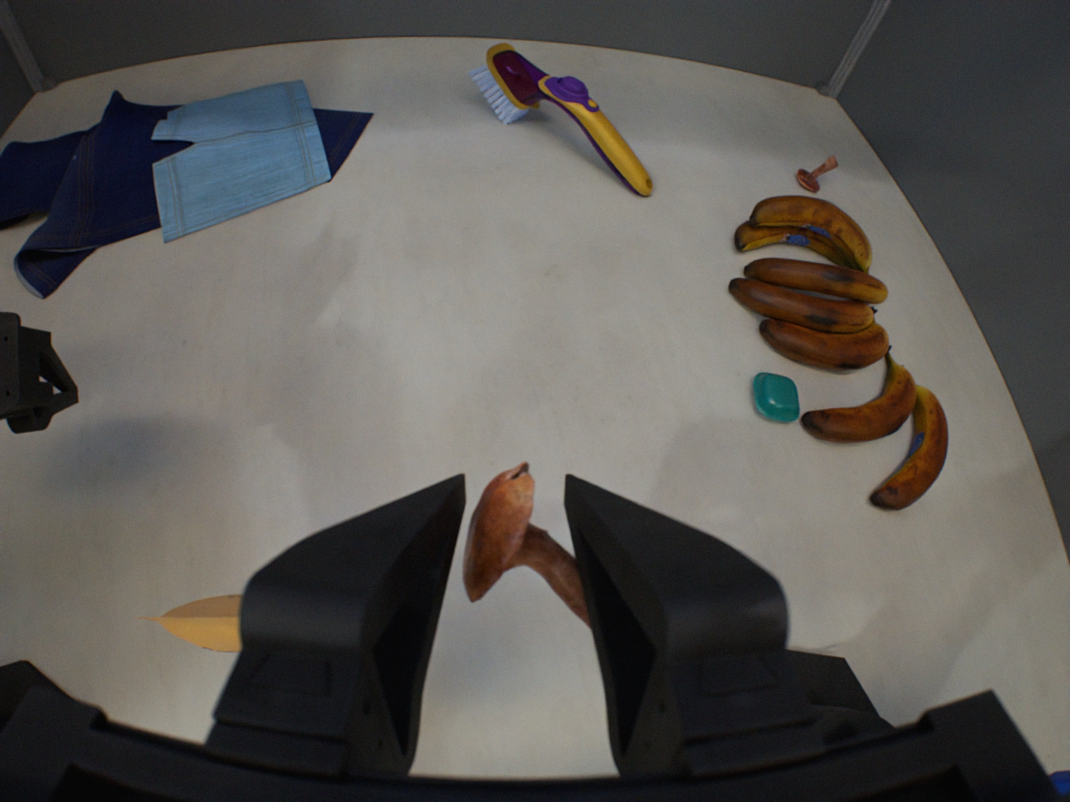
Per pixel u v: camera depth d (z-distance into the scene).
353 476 0.361
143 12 0.510
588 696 0.314
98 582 0.294
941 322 0.528
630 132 0.590
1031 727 0.318
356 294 0.431
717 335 0.461
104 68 0.564
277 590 0.068
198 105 0.523
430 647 0.107
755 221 0.486
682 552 0.085
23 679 0.242
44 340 0.184
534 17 0.642
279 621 0.066
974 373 0.501
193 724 0.267
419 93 0.578
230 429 0.362
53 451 0.328
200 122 0.489
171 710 0.268
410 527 0.097
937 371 0.490
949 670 0.342
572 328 0.442
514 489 0.125
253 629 0.065
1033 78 0.392
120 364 0.371
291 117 0.526
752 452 0.412
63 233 0.403
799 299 0.445
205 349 0.389
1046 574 0.394
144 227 0.434
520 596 0.340
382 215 0.475
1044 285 0.438
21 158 0.432
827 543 0.383
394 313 0.427
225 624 0.164
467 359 0.416
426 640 0.104
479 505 0.135
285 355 0.396
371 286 0.436
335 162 0.500
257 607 0.066
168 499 0.331
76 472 0.325
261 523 0.336
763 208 0.481
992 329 0.520
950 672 0.341
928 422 0.424
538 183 0.522
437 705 0.300
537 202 0.508
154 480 0.335
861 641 0.348
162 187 0.451
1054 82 0.366
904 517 0.403
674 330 0.457
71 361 0.364
